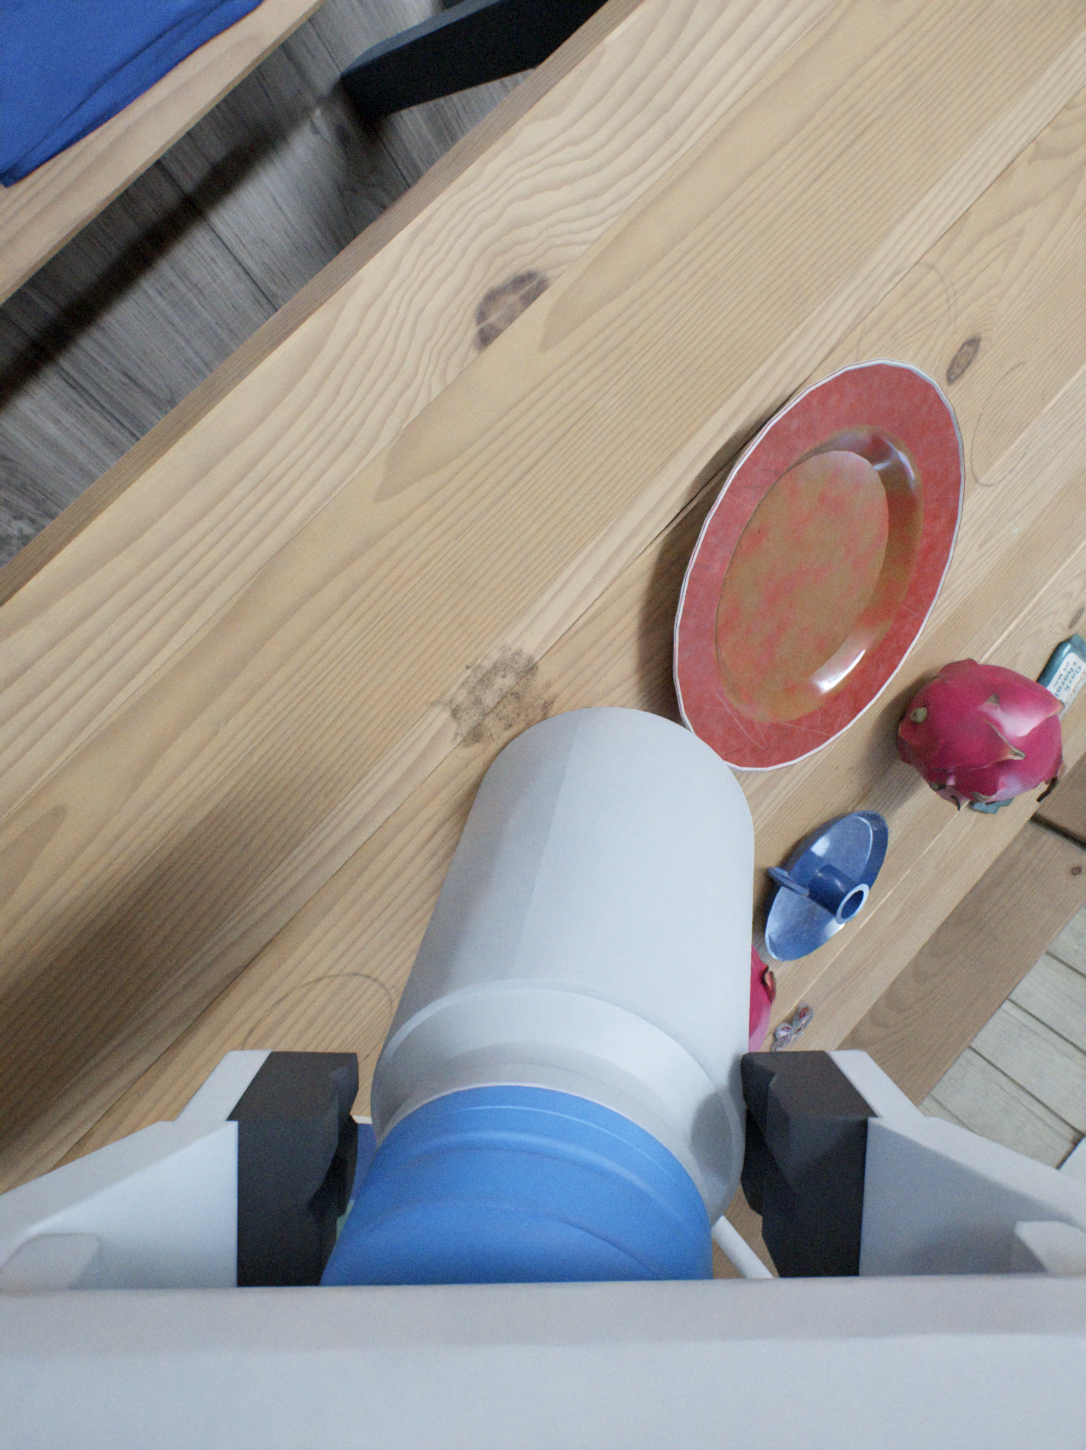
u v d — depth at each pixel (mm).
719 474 343
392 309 237
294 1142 77
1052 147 373
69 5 374
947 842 682
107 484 233
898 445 380
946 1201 72
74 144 401
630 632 352
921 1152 74
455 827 343
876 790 560
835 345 348
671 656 375
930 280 365
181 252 799
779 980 607
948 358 397
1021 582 549
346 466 249
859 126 305
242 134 786
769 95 277
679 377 307
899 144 320
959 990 1071
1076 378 474
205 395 235
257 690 264
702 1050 89
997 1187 68
